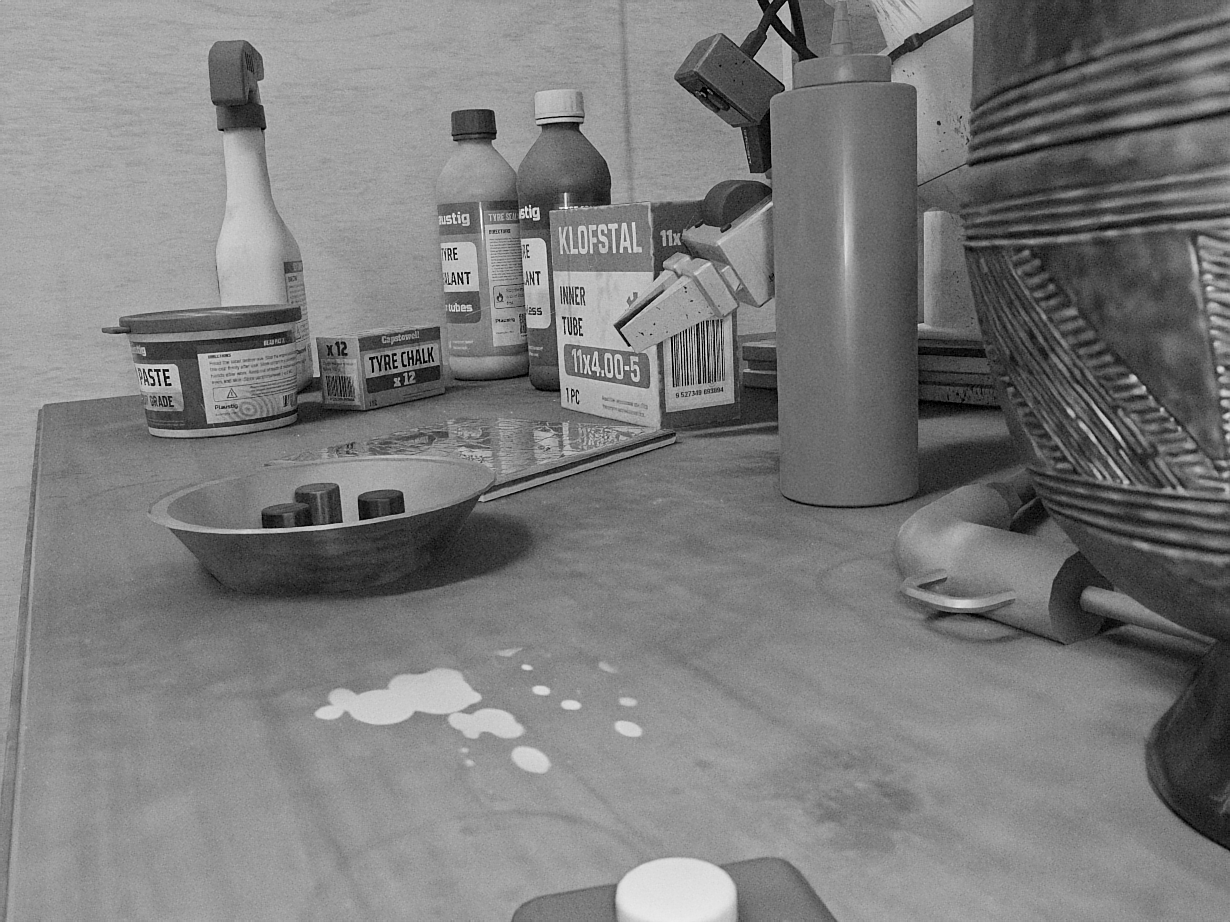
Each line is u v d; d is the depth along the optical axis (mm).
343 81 1053
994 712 265
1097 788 228
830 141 432
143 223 1002
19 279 969
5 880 224
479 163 908
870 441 452
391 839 223
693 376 665
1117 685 276
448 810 233
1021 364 192
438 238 1111
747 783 237
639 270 656
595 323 709
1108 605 293
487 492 504
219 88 853
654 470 552
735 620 336
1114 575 199
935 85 512
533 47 1122
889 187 436
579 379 739
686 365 662
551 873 208
